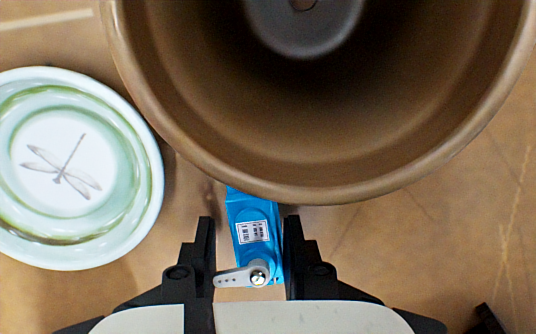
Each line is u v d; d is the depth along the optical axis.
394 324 0.151
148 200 0.233
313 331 0.145
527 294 0.273
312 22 0.219
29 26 0.225
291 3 0.217
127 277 0.269
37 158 0.237
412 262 0.266
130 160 0.236
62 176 0.240
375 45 0.202
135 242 0.235
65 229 0.247
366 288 0.271
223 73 0.178
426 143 0.146
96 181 0.241
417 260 0.266
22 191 0.242
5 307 0.274
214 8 0.191
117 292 0.272
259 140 0.163
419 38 0.174
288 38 0.221
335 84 0.202
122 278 0.269
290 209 0.256
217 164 0.142
